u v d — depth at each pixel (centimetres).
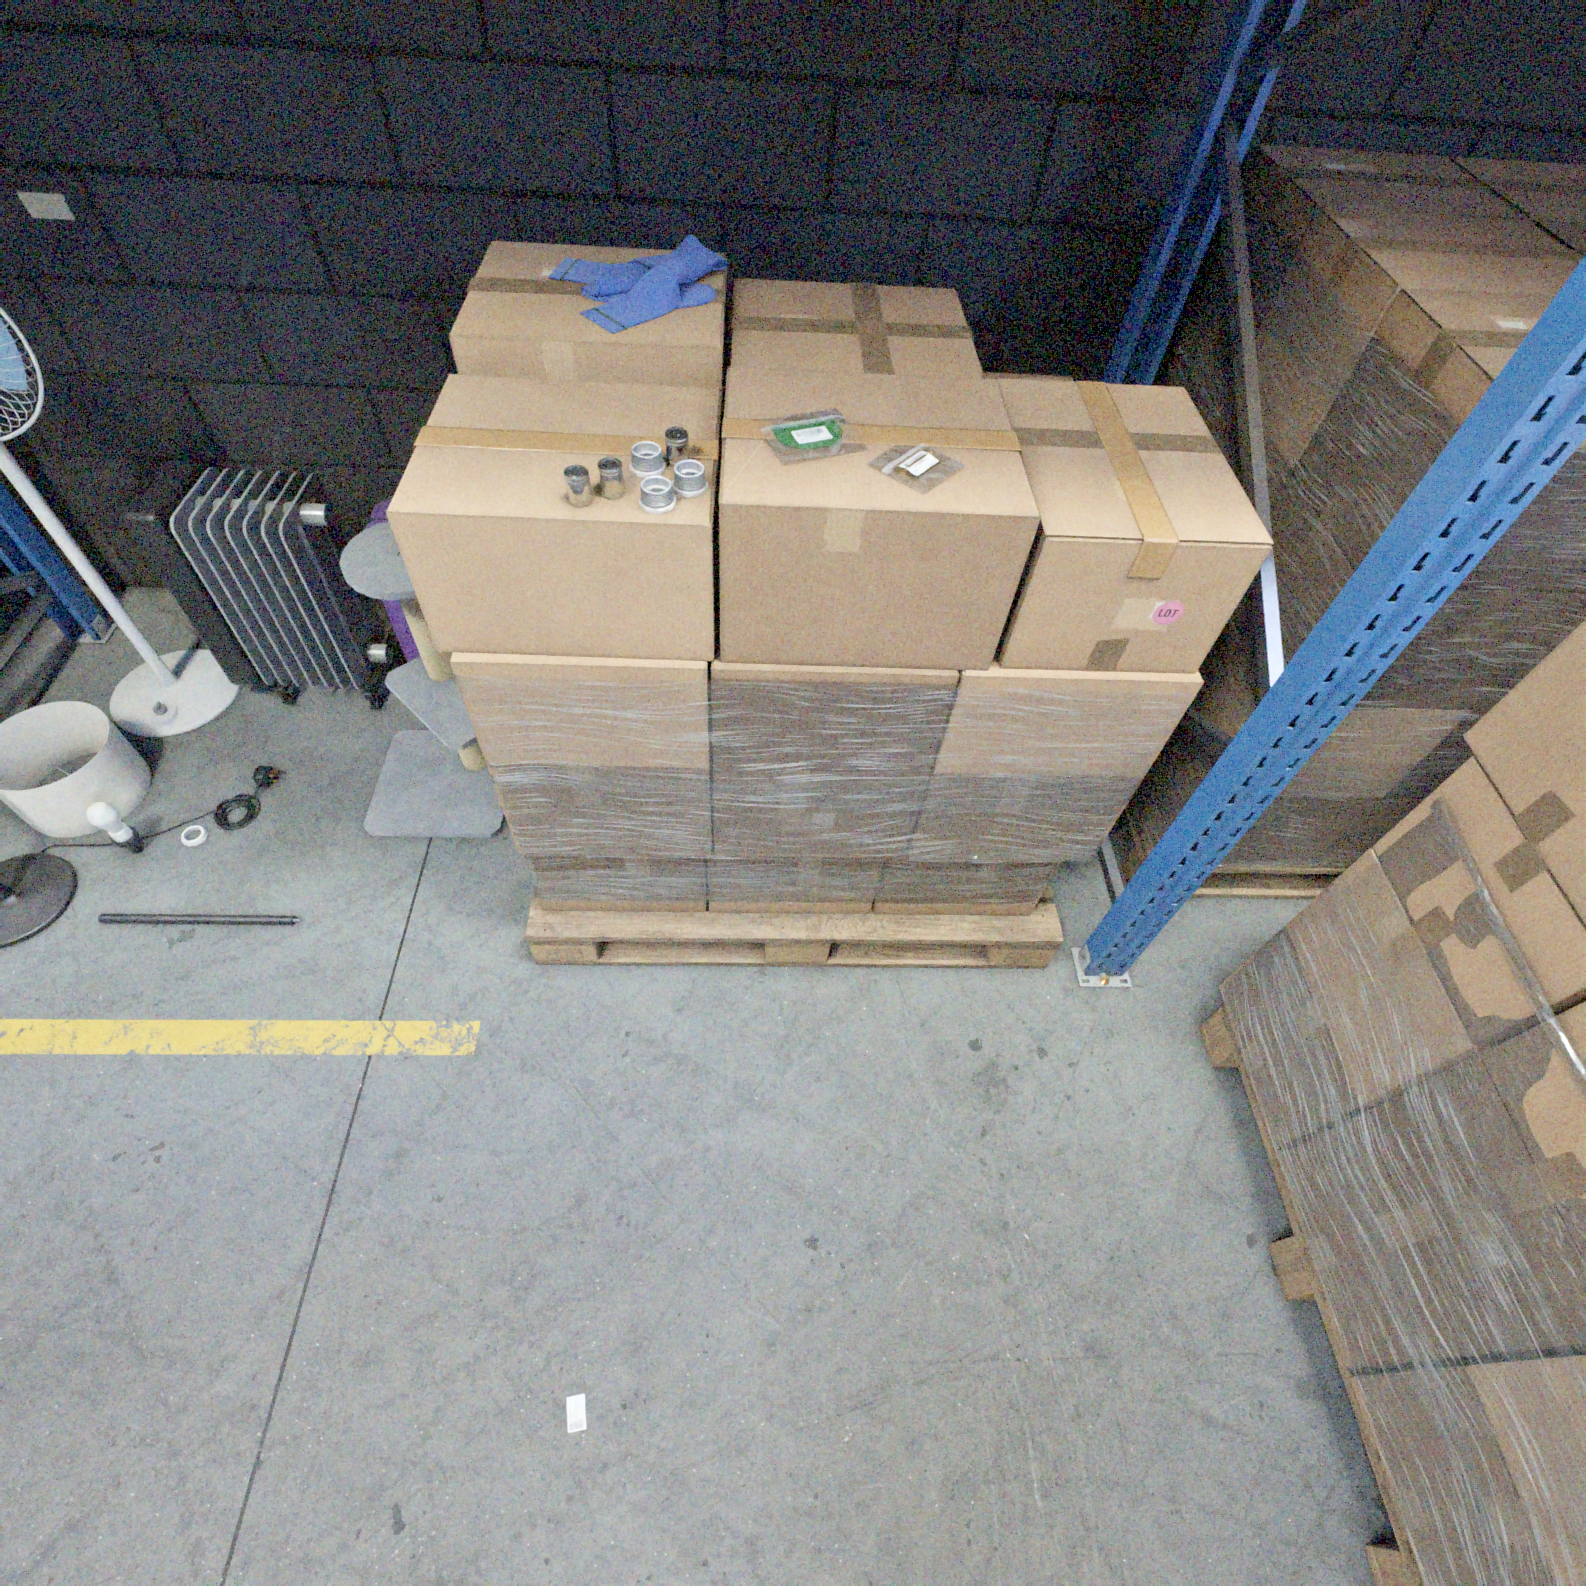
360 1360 150.7
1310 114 175.1
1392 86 171.3
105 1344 150.0
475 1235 163.5
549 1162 172.0
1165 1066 191.4
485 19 160.8
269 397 217.8
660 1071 184.3
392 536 178.7
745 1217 168.1
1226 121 156.3
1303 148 171.2
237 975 191.8
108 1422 143.7
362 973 193.7
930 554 113.9
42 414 220.3
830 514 108.7
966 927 193.4
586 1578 135.5
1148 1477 147.2
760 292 150.7
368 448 229.6
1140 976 204.5
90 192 181.6
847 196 184.8
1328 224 149.1
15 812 213.9
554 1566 136.1
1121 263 196.5
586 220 187.5
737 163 179.6
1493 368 117.7
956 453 116.9
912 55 166.0
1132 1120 183.8
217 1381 147.8
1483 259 141.2
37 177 179.3
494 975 195.3
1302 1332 161.7
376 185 181.9
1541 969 112.8
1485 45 166.5
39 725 213.8
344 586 222.3
